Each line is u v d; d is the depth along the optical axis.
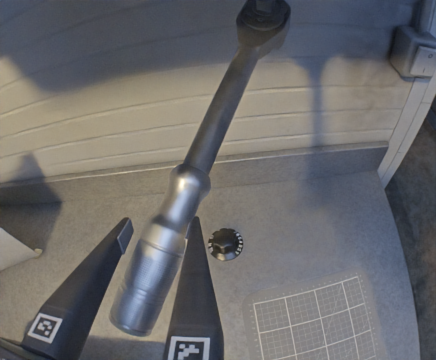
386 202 0.467
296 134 0.443
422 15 0.224
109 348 0.374
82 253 0.486
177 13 0.272
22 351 0.066
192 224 0.144
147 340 0.382
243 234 0.476
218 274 0.440
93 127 0.409
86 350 0.371
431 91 0.346
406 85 0.346
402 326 0.326
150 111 0.392
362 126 0.427
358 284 0.388
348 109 0.396
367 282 0.387
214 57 0.324
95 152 0.458
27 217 0.550
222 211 0.507
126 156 0.471
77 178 0.493
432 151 1.498
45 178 0.504
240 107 0.394
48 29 0.261
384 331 0.331
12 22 0.237
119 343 0.380
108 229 0.511
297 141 0.457
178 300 0.093
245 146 0.464
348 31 0.285
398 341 0.312
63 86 0.338
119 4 0.254
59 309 0.084
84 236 0.507
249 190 0.526
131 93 0.362
